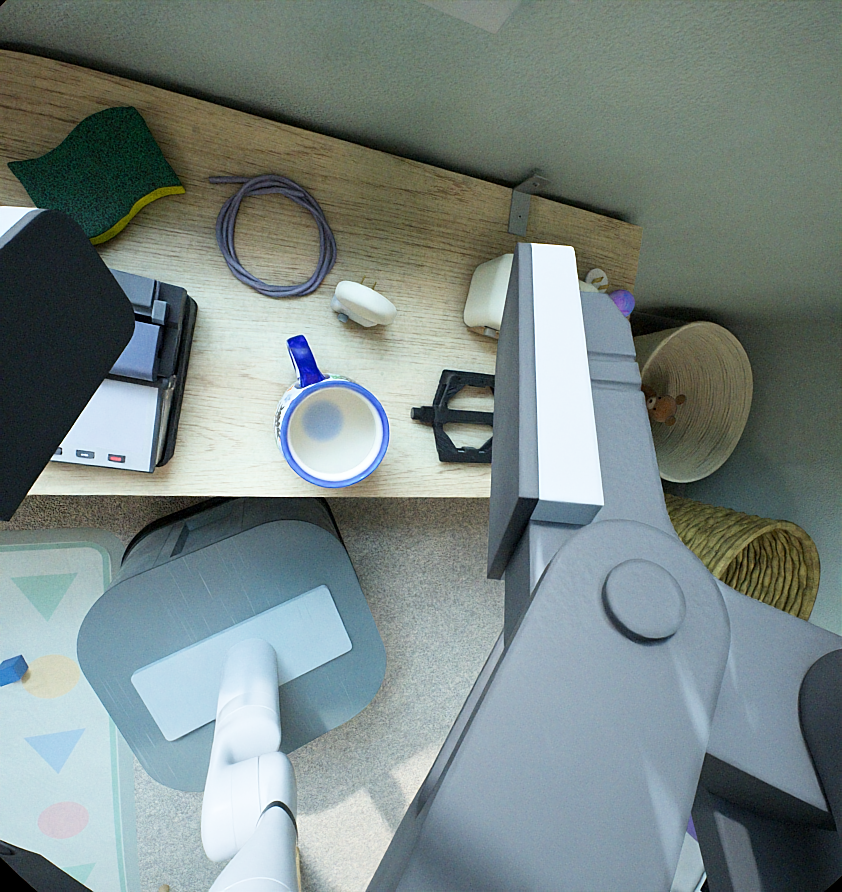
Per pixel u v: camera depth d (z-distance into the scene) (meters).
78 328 0.065
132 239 0.401
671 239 0.673
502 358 0.061
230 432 0.456
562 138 0.434
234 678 0.712
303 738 0.888
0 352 0.054
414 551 1.245
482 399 0.550
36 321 0.058
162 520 0.985
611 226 0.576
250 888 0.372
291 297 0.456
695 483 1.418
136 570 0.765
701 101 0.359
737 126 0.385
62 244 0.061
